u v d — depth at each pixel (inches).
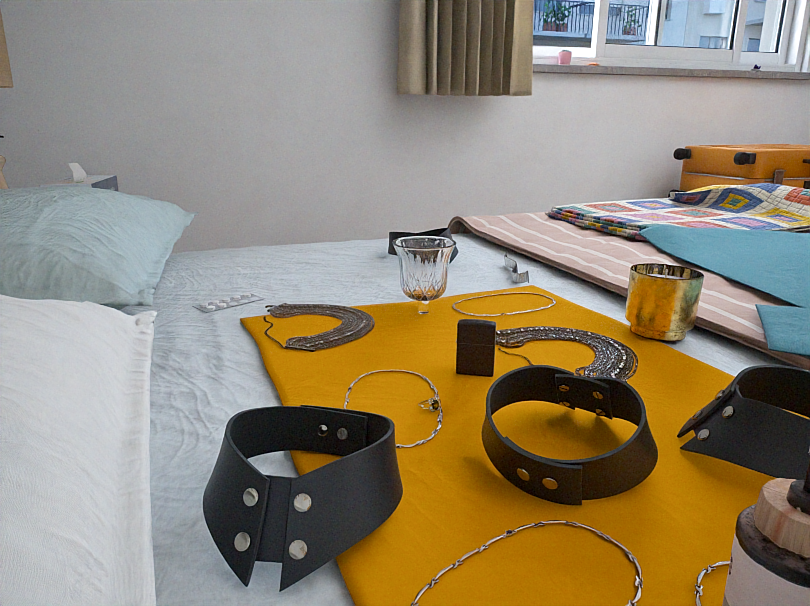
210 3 69.01
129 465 12.73
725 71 92.10
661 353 26.08
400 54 73.43
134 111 69.48
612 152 91.05
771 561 6.61
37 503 9.23
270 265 42.43
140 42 67.85
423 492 16.44
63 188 36.02
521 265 42.19
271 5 71.05
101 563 9.55
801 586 6.44
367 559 13.90
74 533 9.32
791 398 19.79
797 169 79.38
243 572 13.23
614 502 16.03
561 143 87.93
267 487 13.74
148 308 32.84
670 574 13.50
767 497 6.93
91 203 32.21
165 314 31.77
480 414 20.77
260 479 13.79
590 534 14.79
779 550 6.67
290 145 75.96
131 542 10.60
